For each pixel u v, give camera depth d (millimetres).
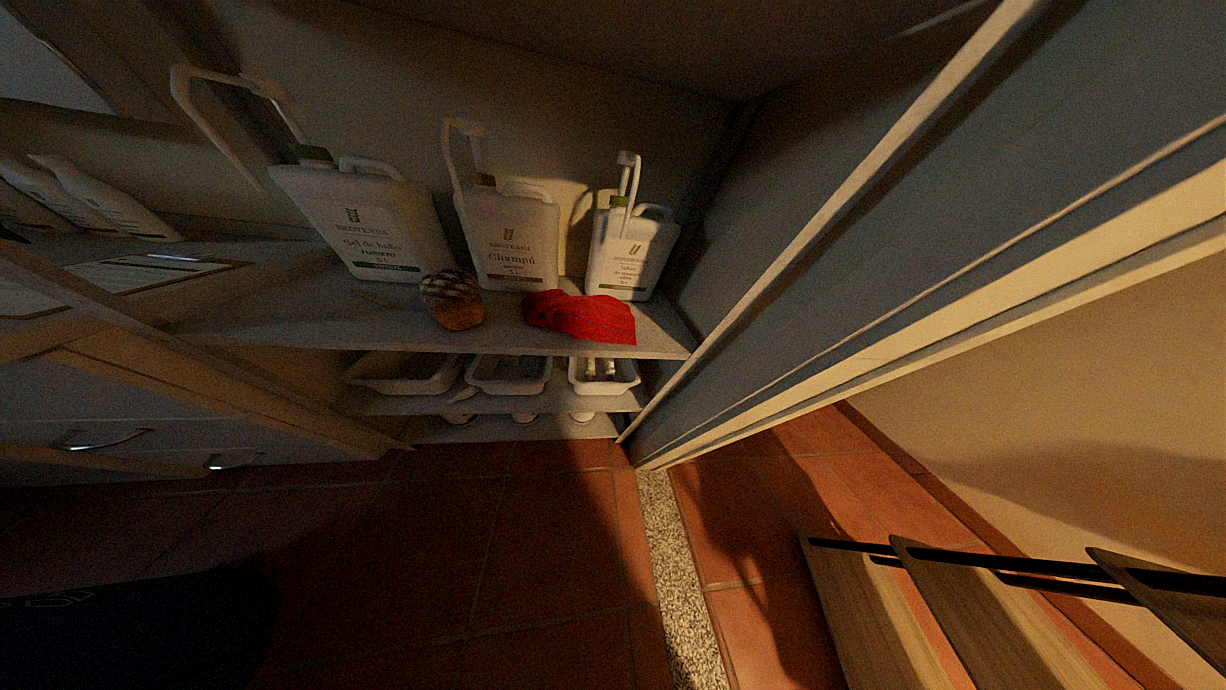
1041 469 819
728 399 429
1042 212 154
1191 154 121
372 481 792
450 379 649
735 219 467
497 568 664
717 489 933
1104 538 717
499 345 392
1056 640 481
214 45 334
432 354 753
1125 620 683
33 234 407
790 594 708
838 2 190
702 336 547
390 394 608
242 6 312
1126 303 714
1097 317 752
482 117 415
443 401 621
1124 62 134
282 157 436
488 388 613
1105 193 140
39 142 400
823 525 880
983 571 564
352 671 505
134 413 383
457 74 373
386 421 787
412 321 411
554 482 869
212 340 327
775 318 358
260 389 452
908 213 223
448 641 555
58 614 338
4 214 389
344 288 468
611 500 847
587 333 433
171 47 334
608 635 595
